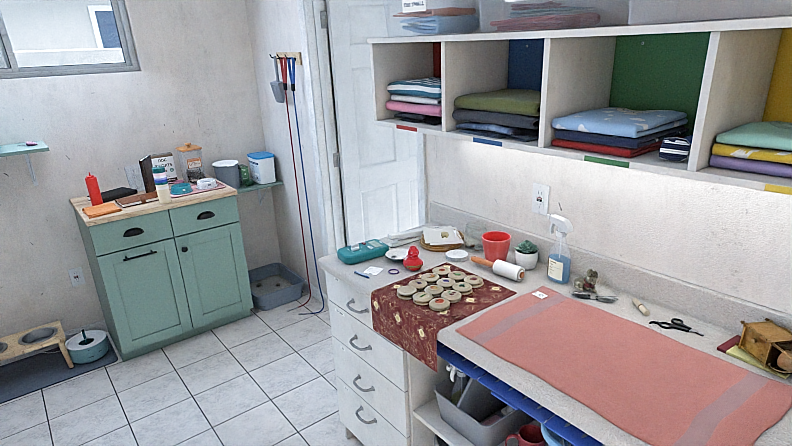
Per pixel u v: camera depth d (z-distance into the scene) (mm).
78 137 3046
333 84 3050
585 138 1354
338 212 3320
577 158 1365
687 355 1362
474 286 1766
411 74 2087
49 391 2855
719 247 1444
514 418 1693
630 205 1617
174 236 2980
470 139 1656
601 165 1661
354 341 2041
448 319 1584
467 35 1549
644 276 1614
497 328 1520
